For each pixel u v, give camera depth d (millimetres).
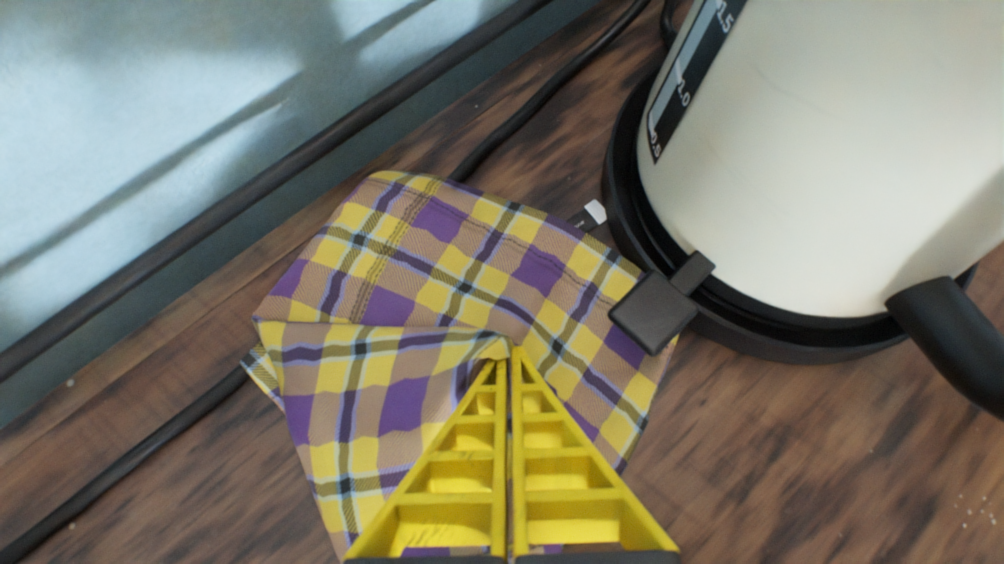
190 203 280
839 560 216
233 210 237
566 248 265
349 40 277
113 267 274
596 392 242
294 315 246
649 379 243
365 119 254
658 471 231
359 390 212
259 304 265
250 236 329
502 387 182
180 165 260
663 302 217
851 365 247
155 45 212
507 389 208
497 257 261
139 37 206
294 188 326
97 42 197
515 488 141
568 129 301
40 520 228
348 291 244
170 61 221
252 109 266
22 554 219
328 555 221
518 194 285
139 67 214
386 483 196
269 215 328
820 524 222
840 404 240
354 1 262
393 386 207
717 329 239
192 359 255
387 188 263
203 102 245
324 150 249
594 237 275
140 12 200
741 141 178
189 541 224
